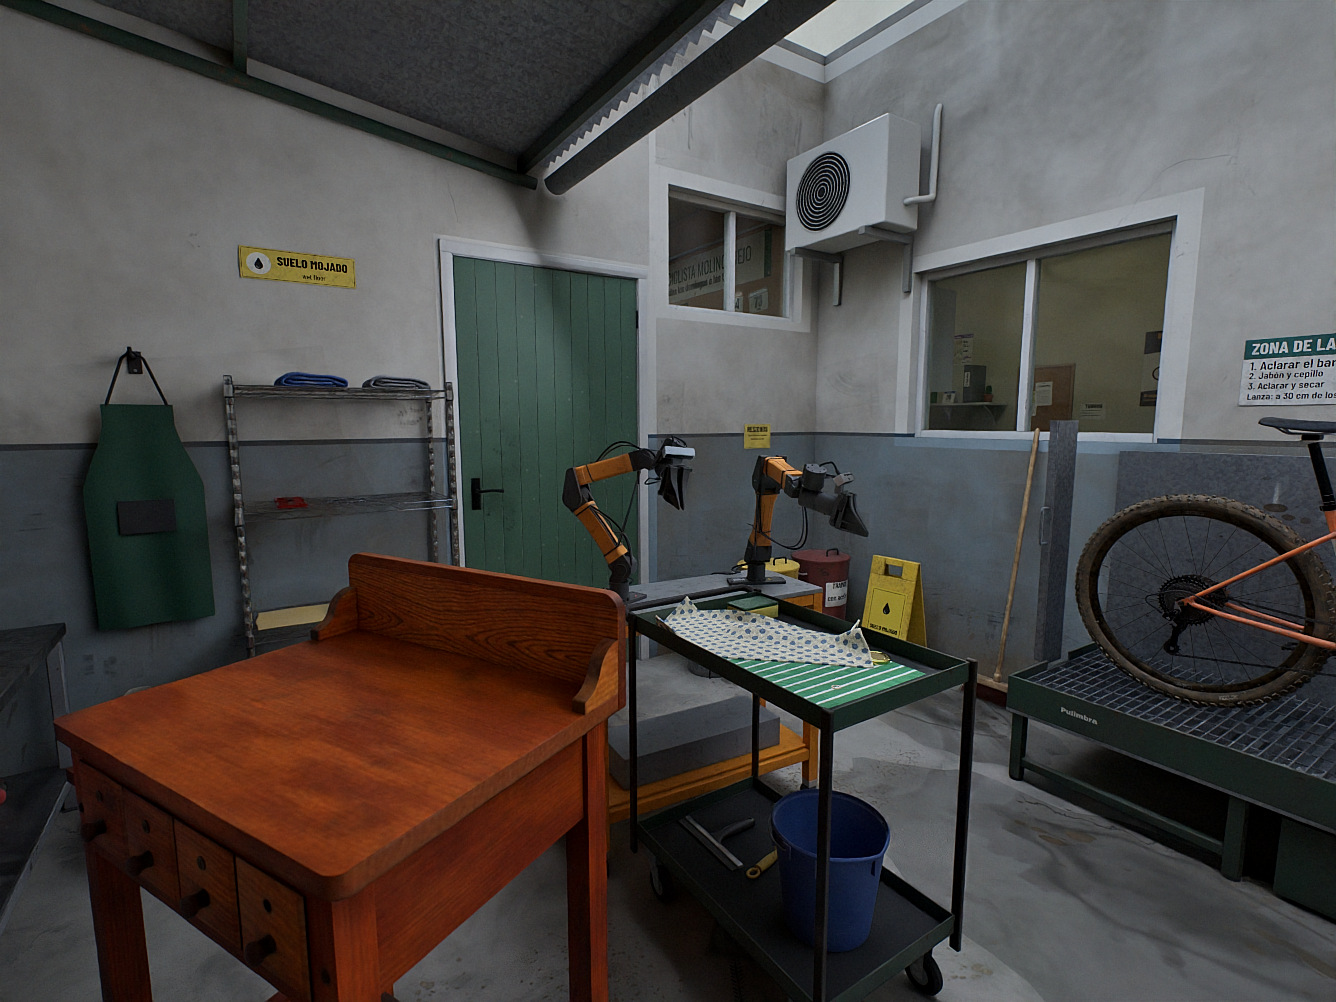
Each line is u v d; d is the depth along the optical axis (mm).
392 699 1040
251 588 2573
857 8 7394
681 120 3431
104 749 885
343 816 733
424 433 2875
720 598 1924
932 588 3565
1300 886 1778
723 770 2089
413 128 2725
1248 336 2380
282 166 2487
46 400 2190
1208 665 2523
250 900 732
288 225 2517
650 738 2092
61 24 2080
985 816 2204
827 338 4074
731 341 3764
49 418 2199
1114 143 2695
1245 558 2406
